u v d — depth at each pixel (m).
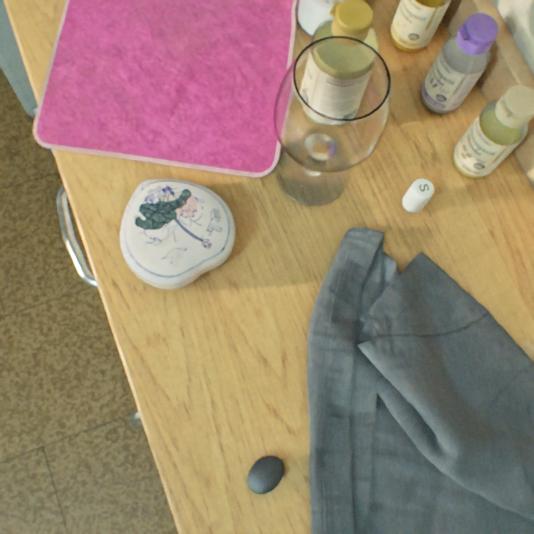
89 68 0.626
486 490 0.530
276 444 0.539
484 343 0.576
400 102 0.646
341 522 0.517
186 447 0.533
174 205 0.550
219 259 0.547
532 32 0.586
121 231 0.546
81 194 0.590
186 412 0.541
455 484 0.539
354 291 0.576
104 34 0.638
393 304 0.568
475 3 0.621
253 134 0.619
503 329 0.582
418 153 0.630
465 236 0.608
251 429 0.541
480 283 0.596
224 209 0.557
